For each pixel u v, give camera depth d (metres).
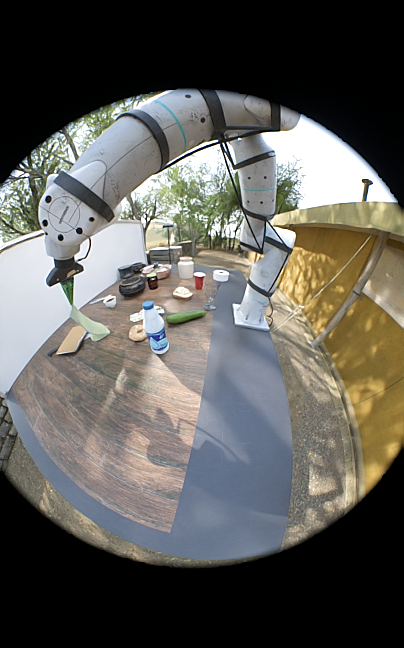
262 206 0.196
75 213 0.067
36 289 0.312
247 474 0.146
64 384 0.274
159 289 0.809
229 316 0.589
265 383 0.331
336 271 1.000
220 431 0.238
